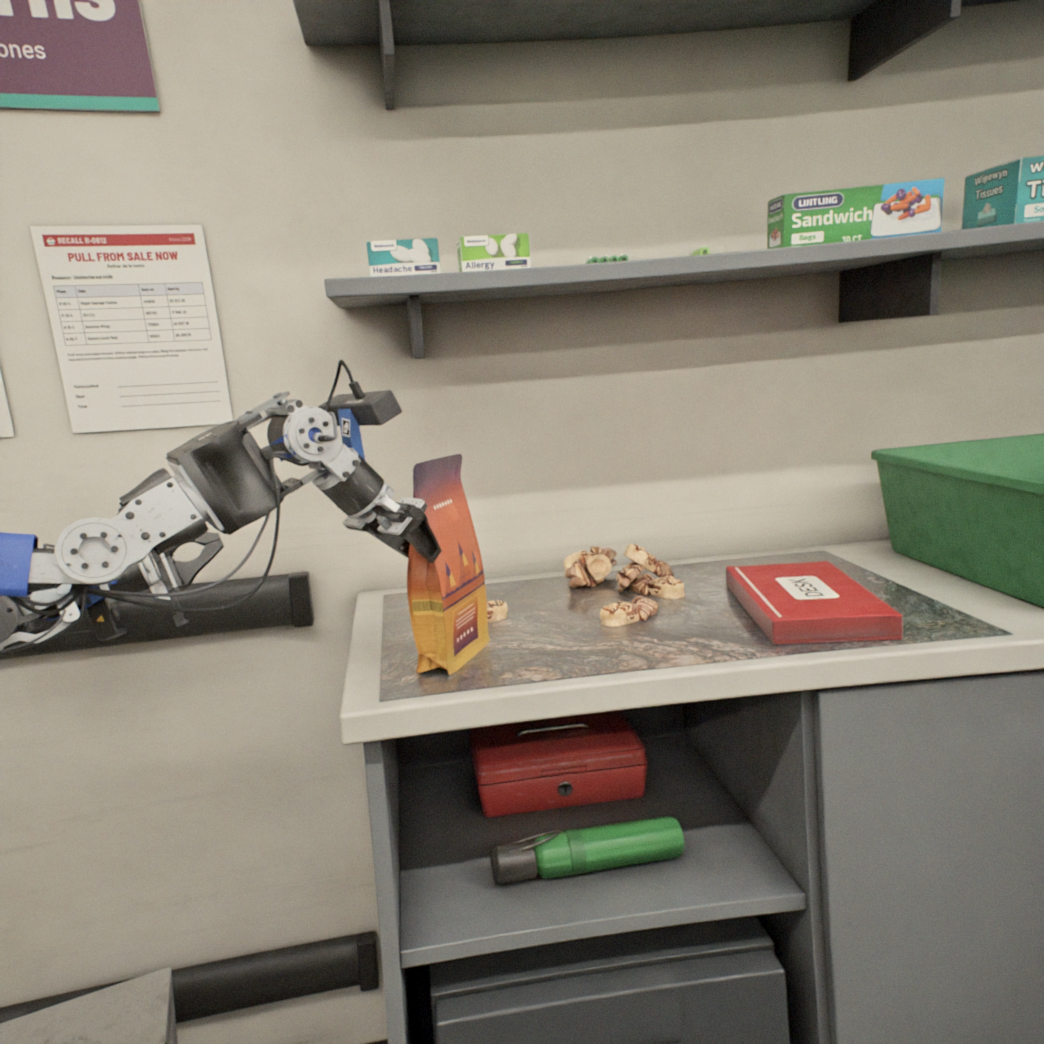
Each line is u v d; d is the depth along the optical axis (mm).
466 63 1329
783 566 1289
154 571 1196
